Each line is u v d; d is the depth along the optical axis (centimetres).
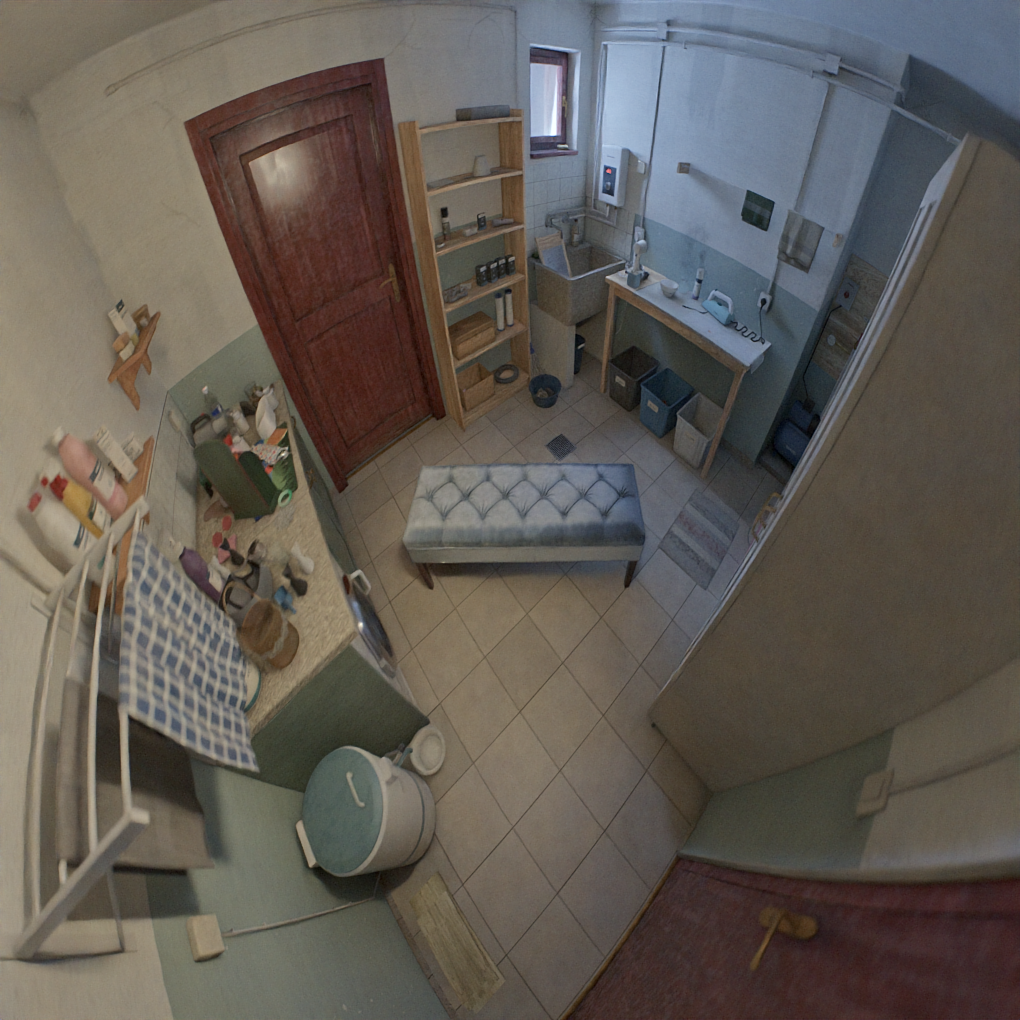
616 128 211.7
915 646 49.2
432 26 120.2
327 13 84.6
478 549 175.4
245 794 76.6
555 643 193.4
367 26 100.9
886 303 50.6
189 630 47.5
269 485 113.2
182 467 111.1
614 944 123.3
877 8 61.3
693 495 253.9
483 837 142.9
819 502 56.6
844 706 69.1
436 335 231.4
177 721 35.9
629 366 311.0
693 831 142.1
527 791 154.9
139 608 35.5
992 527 32.0
